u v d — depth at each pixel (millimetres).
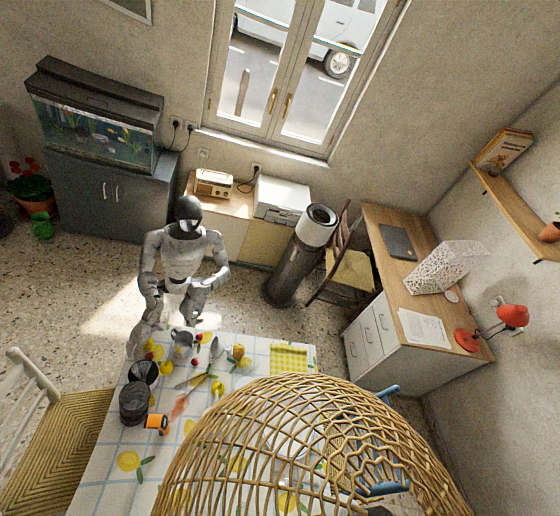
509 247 2194
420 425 2513
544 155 2153
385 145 2500
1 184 2794
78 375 2074
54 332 2193
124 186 2316
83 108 1948
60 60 2065
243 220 2516
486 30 2024
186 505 442
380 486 1471
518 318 1869
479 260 2154
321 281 3144
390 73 2139
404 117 2345
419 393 2580
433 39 2025
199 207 1416
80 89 1995
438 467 464
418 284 2363
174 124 2347
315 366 1714
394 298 2212
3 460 1320
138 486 1232
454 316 2266
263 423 458
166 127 2402
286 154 2539
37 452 1479
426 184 2763
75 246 2632
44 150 2134
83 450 1507
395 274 2370
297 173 2679
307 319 2815
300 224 2252
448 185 2773
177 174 2695
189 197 1419
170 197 2521
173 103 2277
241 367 1596
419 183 2756
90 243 2686
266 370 1623
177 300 2577
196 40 2010
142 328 1401
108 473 1234
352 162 2605
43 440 1501
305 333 2721
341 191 2812
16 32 2066
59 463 1470
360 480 1598
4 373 2007
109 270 2579
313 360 1732
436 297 2337
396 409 2534
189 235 1528
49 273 2435
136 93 2108
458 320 2252
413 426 2491
